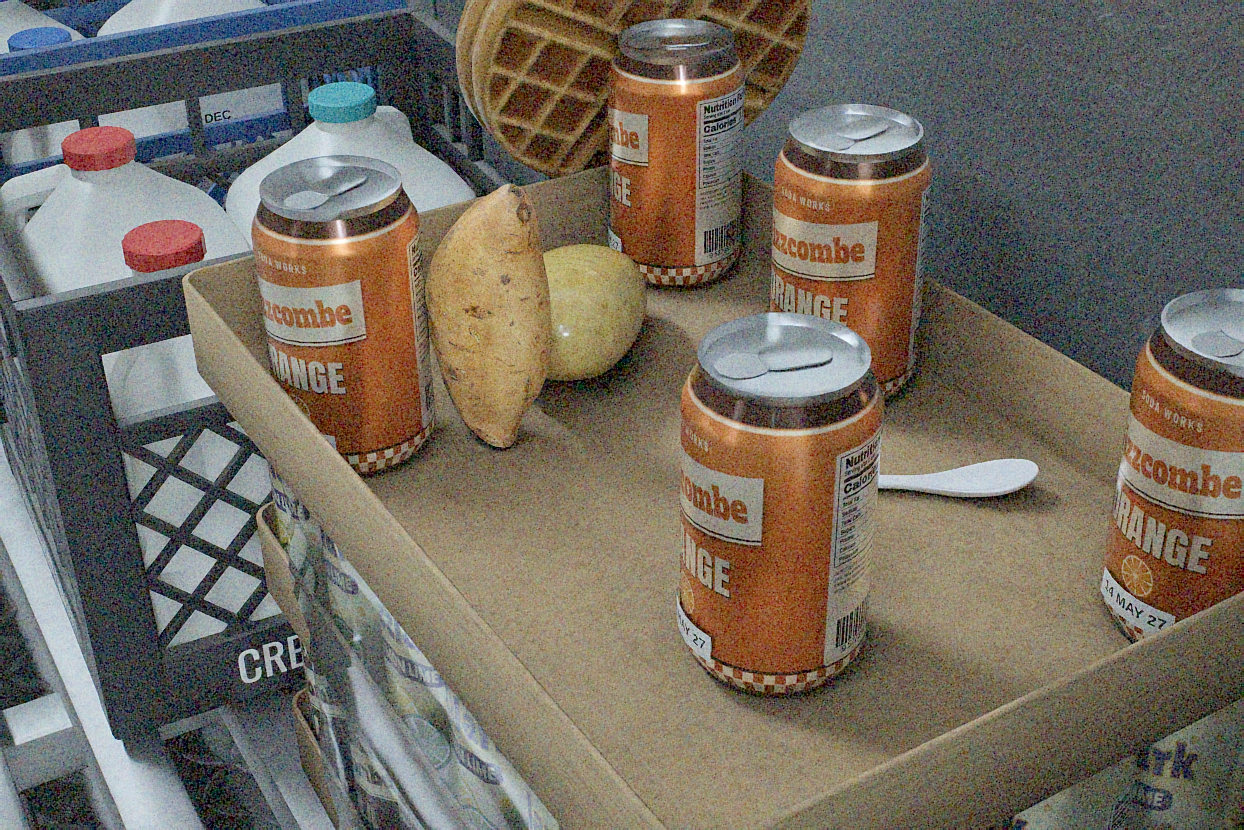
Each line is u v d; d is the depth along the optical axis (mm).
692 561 560
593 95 844
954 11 857
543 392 755
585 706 575
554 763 515
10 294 800
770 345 544
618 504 679
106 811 1180
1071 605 619
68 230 996
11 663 1319
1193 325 552
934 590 628
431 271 671
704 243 818
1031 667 590
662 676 588
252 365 687
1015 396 711
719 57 781
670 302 827
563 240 858
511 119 837
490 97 822
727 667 567
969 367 733
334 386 665
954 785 503
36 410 819
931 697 577
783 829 466
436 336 684
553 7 789
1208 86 724
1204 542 553
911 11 887
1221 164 729
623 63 787
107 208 1002
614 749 557
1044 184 833
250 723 953
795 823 468
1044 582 631
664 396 751
